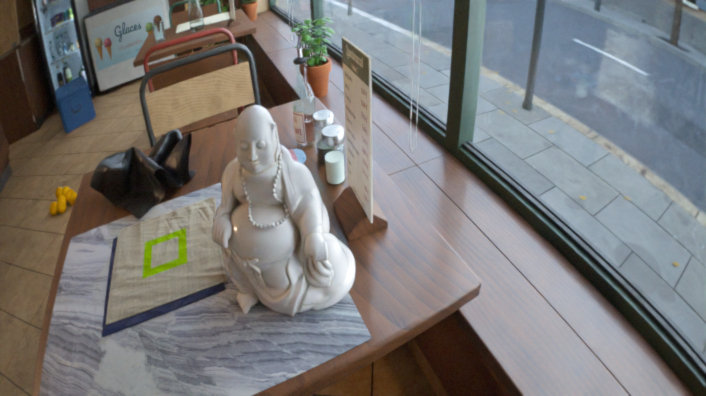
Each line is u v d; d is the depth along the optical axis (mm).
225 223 436
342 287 460
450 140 975
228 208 453
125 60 3619
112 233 577
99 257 528
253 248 426
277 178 440
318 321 446
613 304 566
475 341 564
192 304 464
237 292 482
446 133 985
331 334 431
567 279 625
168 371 383
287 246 440
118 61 3577
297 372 392
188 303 463
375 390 1145
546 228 709
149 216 613
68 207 1963
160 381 372
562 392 460
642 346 487
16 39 2569
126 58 3617
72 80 3188
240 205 458
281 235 436
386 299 471
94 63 3424
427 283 489
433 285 485
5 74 2626
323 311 458
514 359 515
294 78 1481
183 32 1906
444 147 1010
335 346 418
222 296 476
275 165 443
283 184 446
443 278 494
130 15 3445
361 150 520
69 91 2909
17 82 2763
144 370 381
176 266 515
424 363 1158
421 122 1096
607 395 440
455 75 889
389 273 506
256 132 411
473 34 815
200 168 736
